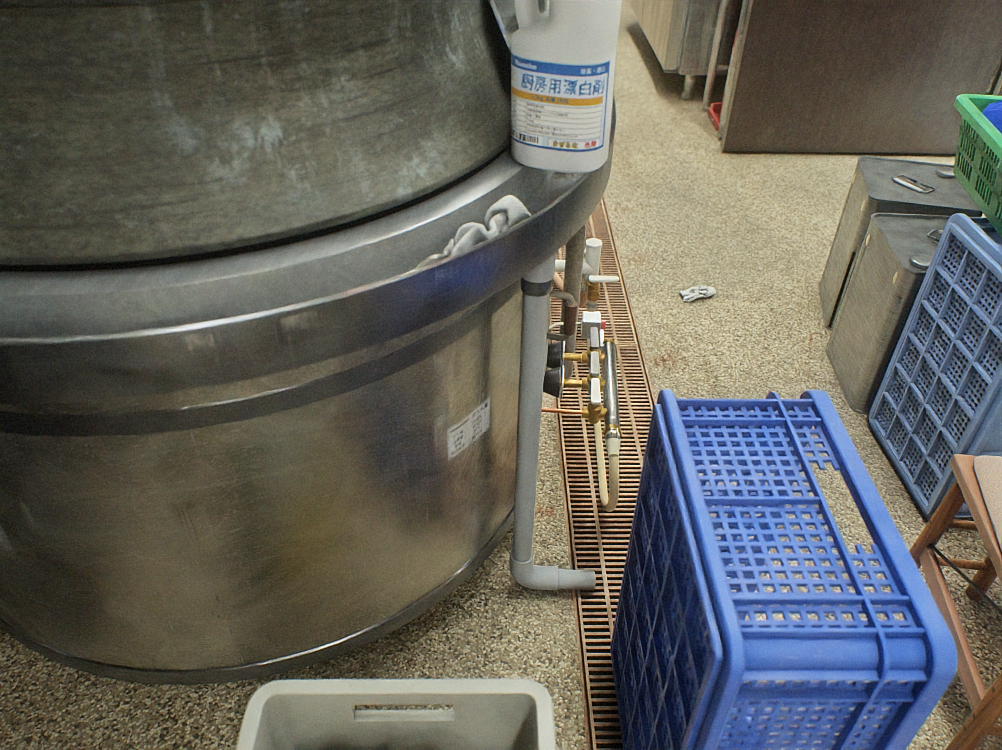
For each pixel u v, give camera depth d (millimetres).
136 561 918
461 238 827
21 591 1004
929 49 2534
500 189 873
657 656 896
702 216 2386
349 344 721
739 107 2646
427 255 820
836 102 2638
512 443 1194
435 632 1262
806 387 1759
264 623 1025
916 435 1490
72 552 915
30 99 682
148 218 712
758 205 2449
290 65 735
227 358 676
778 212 2415
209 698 1169
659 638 914
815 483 793
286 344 689
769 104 2640
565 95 833
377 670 1209
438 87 851
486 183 869
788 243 2266
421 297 739
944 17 2474
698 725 731
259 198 739
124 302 699
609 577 1355
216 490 866
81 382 656
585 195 900
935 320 1425
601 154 885
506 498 1249
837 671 664
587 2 772
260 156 737
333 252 748
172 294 705
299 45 732
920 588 694
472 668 1214
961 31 2501
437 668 1213
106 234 704
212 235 721
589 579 1303
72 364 644
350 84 776
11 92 679
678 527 802
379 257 779
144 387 670
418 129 826
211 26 685
